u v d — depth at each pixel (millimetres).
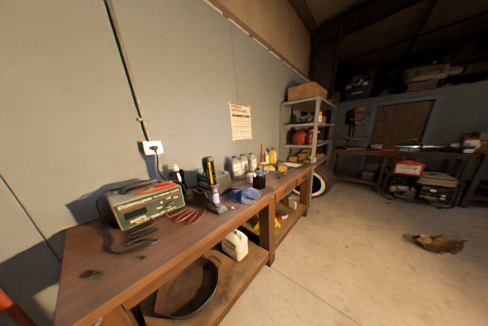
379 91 3148
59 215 575
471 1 2131
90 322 298
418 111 2820
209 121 1043
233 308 861
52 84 514
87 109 587
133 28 653
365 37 2775
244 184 1010
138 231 547
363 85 3277
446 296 871
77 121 572
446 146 1791
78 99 565
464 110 2455
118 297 329
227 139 1208
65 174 570
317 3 1966
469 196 1720
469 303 832
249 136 1426
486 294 871
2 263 496
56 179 555
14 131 473
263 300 895
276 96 1697
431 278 977
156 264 403
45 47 491
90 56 570
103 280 364
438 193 1755
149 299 776
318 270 1070
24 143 490
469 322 752
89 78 577
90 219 646
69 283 361
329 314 812
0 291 330
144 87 719
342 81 4804
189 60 865
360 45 3012
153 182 743
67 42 524
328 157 2437
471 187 1692
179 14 785
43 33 484
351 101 3371
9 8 435
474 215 1622
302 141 1831
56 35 504
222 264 965
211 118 1052
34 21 469
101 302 315
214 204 657
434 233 1381
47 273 576
